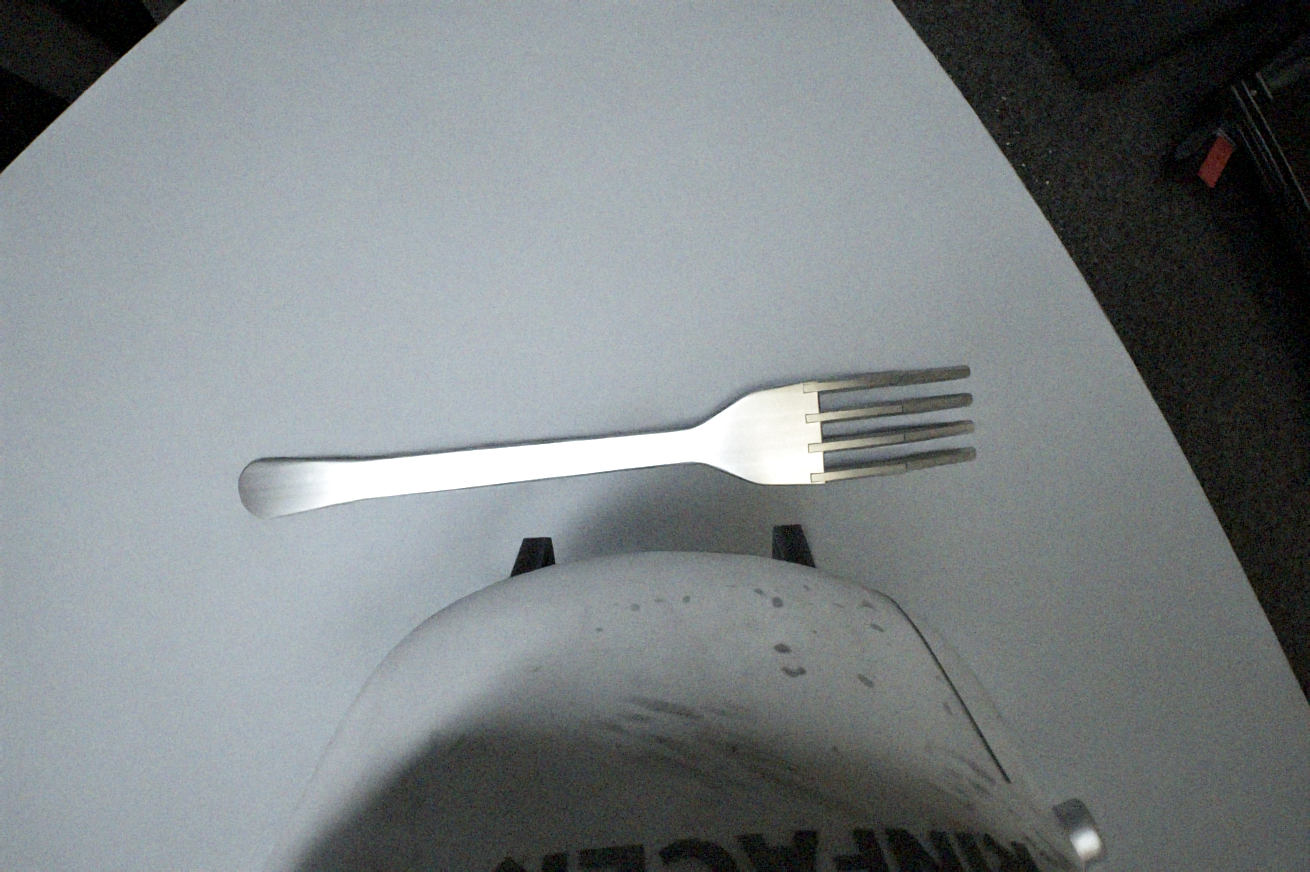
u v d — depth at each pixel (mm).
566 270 155
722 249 156
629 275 156
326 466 152
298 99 150
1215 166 781
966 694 54
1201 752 168
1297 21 876
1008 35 868
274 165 151
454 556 159
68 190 150
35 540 155
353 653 160
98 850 161
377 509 157
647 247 155
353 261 154
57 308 152
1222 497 921
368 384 155
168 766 160
